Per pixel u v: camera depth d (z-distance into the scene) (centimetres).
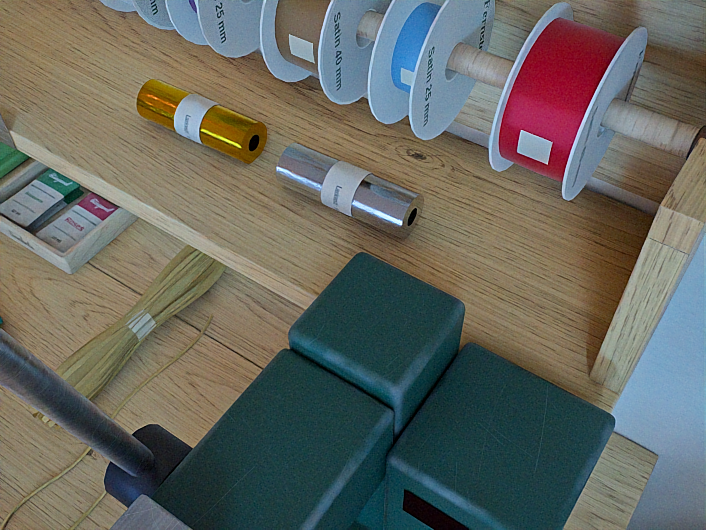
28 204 89.1
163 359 77.6
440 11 38.8
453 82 44.2
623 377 42.3
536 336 46.2
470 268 49.7
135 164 56.6
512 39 48.7
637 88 45.9
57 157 57.4
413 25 41.6
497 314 47.3
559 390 40.3
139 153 57.4
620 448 70.6
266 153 57.2
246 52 51.4
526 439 38.4
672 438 67.8
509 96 38.1
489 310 47.5
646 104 46.2
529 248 50.7
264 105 60.9
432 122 44.1
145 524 28.5
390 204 49.6
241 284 83.8
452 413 39.4
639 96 46.2
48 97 62.0
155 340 79.2
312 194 52.4
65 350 78.5
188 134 56.8
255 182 55.2
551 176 40.2
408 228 51.0
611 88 37.3
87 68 64.5
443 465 37.6
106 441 31.5
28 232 85.3
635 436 70.7
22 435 72.3
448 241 51.2
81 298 82.9
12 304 82.5
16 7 70.8
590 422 39.0
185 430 72.4
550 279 49.0
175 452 36.4
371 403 37.0
